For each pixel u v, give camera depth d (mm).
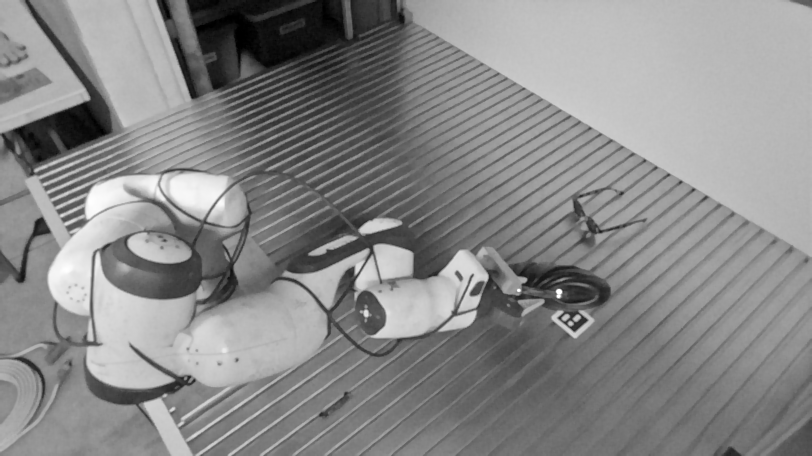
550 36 1608
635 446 1030
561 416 1075
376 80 1829
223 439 1055
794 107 1189
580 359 1149
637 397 1093
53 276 681
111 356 639
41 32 2176
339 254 816
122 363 642
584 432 1049
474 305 897
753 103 1251
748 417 1076
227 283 1093
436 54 1927
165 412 1087
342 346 1176
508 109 1715
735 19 1196
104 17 1542
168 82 1752
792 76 1163
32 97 1888
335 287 800
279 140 1629
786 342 1183
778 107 1214
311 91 1790
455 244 1370
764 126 1257
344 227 1399
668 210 1441
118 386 659
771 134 1254
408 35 2014
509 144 1605
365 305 850
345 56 1931
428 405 1087
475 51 1889
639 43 1399
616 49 1459
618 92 1519
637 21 1375
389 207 1444
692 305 1233
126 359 641
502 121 1683
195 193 912
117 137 1652
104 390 658
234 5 2768
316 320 754
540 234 1384
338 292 1268
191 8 2700
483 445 1035
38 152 2492
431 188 1506
